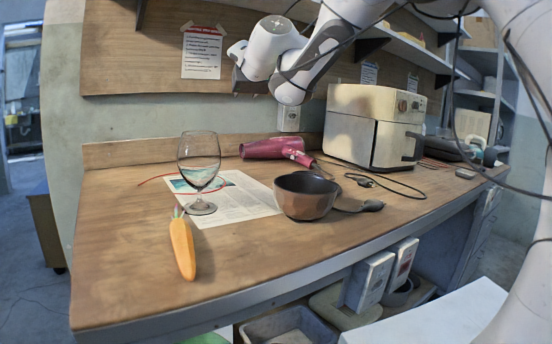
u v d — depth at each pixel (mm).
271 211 512
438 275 1382
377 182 724
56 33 519
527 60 198
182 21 694
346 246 403
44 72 536
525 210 2019
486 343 272
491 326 285
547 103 163
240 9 775
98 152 678
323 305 1178
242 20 792
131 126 729
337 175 783
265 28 531
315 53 472
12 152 4304
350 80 1130
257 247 388
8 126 3820
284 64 569
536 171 1890
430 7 285
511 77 1843
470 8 283
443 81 1527
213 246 381
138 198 521
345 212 515
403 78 1354
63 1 496
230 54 669
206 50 763
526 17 172
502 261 1815
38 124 4585
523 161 2006
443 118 1824
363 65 1148
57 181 640
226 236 411
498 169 1161
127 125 721
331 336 903
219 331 919
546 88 185
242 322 1097
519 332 224
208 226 437
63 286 1299
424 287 1342
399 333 380
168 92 760
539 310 205
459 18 286
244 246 388
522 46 196
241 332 893
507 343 230
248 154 845
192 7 694
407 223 500
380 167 837
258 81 720
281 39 543
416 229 536
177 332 300
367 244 427
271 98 964
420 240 1482
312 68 503
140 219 436
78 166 668
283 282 337
